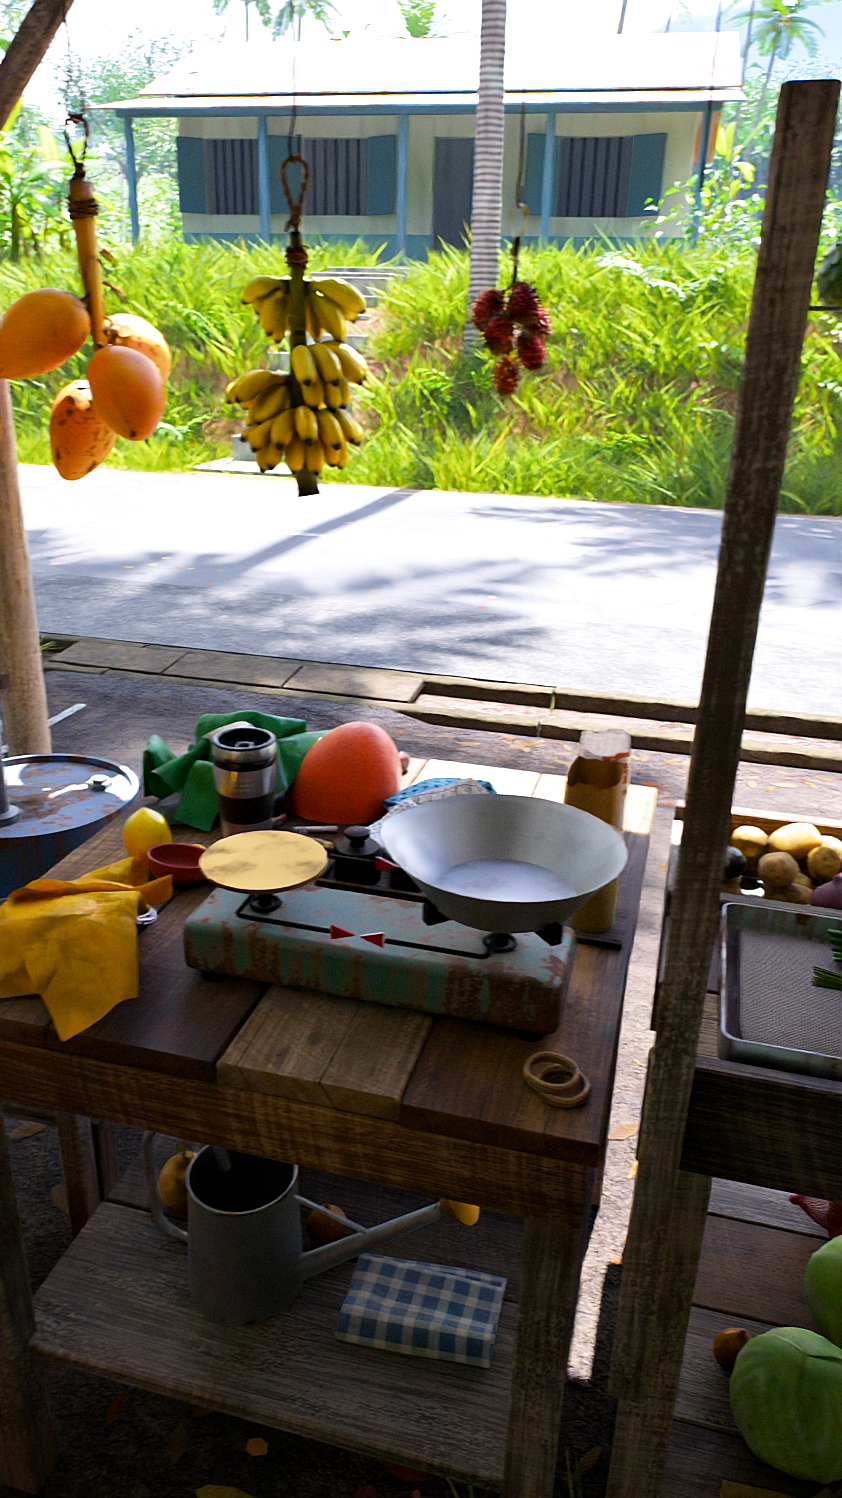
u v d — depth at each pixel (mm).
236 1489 1467
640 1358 992
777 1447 1258
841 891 1267
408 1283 1474
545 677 4704
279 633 5268
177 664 4773
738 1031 965
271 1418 1302
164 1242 1539
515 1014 1079
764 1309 1527
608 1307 1758
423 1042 1093
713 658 739
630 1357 995
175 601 5818
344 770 1536
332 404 1646
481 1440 1276
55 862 1668
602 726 4181
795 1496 1282
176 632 5240
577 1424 1568
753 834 1606
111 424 1670
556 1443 1169
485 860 1173
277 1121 1057
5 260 16160
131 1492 1462
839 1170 898
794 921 1129
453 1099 1011
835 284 1400
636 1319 976
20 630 1961
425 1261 1518
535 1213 1010
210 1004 1142
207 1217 1360
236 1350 1380
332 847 1471
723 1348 1420
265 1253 1381
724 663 738
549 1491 1176
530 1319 1087
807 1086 881
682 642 5290
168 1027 1103
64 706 4410
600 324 11014
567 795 1387
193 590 6065
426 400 11960
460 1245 1546
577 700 4499
